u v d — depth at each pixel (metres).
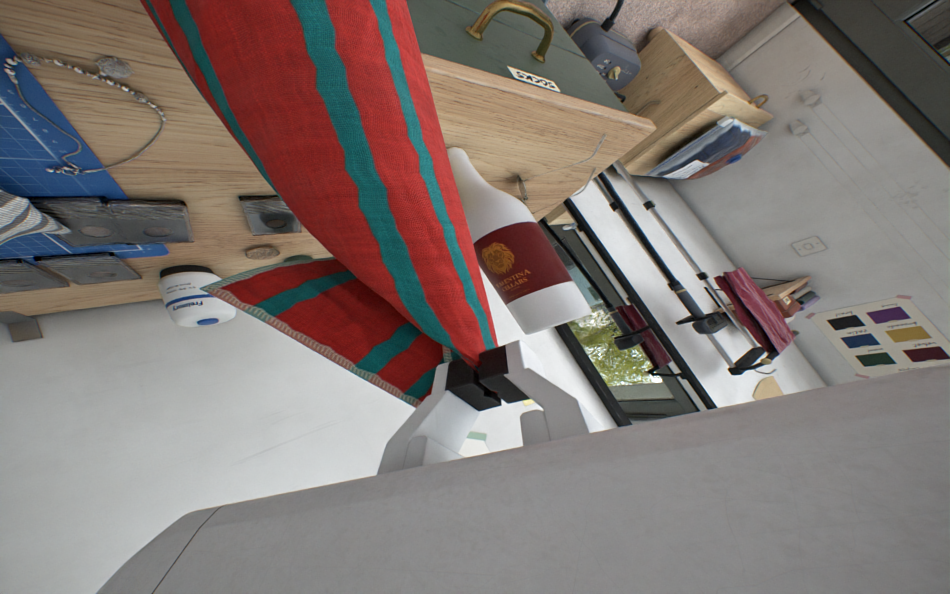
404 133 0.099
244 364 0.502
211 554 0.070
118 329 0.451
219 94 0.101
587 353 0.849
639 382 0.895
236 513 0.078
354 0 0.093
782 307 1.178
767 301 1.072
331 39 0.091
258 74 0.092
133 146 0.233
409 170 0.099
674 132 1.189
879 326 1.348
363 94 0.094
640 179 1.573
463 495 0.054
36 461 0.370
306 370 0.538
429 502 0.055
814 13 1.232
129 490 0.392
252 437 0.468
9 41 0.160
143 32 0.173
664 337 1.032
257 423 0.478
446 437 0.091
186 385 0.459
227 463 0.444
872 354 1.392
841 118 1.235
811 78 1.256
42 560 0.343
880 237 1.264
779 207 1.454
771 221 1.491
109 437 0.403
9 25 0.154
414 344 0.125
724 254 1.661
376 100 0.095
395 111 0.098
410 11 0.298
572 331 0.858
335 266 0.146
